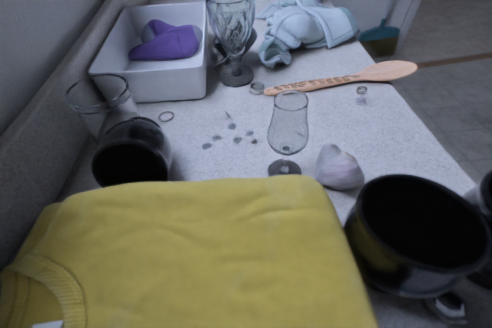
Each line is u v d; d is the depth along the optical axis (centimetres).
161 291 24.1
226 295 23.2
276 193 26.9
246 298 22.9
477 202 24.8
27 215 34.0
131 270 25.5
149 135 34.1
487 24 249.6
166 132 47.4
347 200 35.7
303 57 61.5
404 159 39.7
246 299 22.9
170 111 51.0
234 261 24.7
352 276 23.3
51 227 29.3
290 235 25.2
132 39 69.2
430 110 183.6
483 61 214.6
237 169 40.5
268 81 56.1
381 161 39.7
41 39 44.0
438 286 21.6
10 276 27.2
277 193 26.9
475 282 28.2
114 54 58.6
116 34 61.1
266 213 26.3
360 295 22.6
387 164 39.3
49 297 26.2
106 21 59.3
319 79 52.4
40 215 30.8
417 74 211.7
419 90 198.7
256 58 62.8
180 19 70.4
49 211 30.8
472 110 180.4
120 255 26.4
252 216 26.4
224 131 46.6
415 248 28.6
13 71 38.1
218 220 26.7
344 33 62.0
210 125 47.9
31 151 35.4
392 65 54.4
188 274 24.4
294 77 56.4
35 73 41.8
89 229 28.1
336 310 21.9
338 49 62.5
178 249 25.7
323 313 21.9
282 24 59.0
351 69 56.6
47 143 38.1
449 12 272.2
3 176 31.5
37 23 43.7
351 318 21.4
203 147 44.2
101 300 24.6
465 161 153.9
